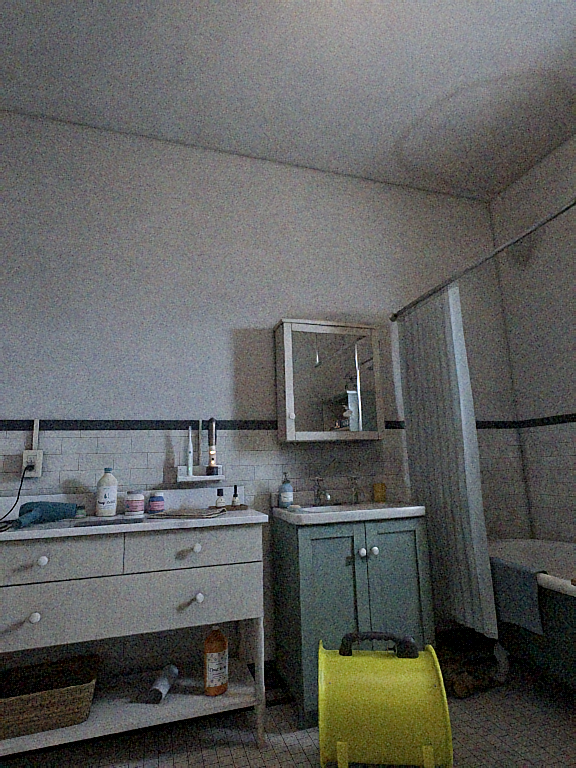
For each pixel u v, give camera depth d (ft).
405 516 6.464
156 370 7.187
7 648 4.705
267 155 8.491
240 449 7.328
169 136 7.930
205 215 7.986
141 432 6.903
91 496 6.443
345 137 8.086
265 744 5.426
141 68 6.572
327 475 7.707
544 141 8.345
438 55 6.510
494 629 5.970
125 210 7.547
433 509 7.234
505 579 6.111
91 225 7.319
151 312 7.345
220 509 6.045
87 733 4.839
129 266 7.381
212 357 7.515
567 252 8.242
